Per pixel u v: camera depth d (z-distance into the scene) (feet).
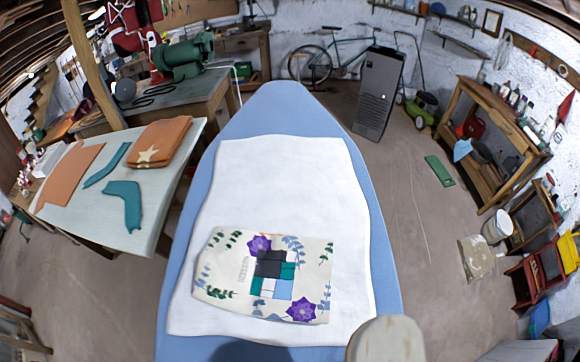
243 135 1.551
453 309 2.319
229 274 0.794
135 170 1.800
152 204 1.492
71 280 2.604
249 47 6.485
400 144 5.802
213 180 1.227
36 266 2.335
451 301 2.457
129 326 2.318
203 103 2.676
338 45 8.027
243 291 0.759
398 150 5.604
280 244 0.885
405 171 4.998
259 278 0.806
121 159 1.953
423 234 3.664
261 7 6.644
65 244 3.311
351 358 0.322
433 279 2.911
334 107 7.396
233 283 0.771
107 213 1.405
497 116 2.810
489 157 3.968
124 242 1.219
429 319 2.350
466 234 3.421
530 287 1.270
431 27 5.968
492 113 2.972
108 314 2.356
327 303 0.655
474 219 3.646
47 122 7.251
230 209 1.078
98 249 2.958
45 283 2.124
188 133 2.187
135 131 2.375
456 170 4.900
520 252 2.479
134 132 2.359
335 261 0.853
